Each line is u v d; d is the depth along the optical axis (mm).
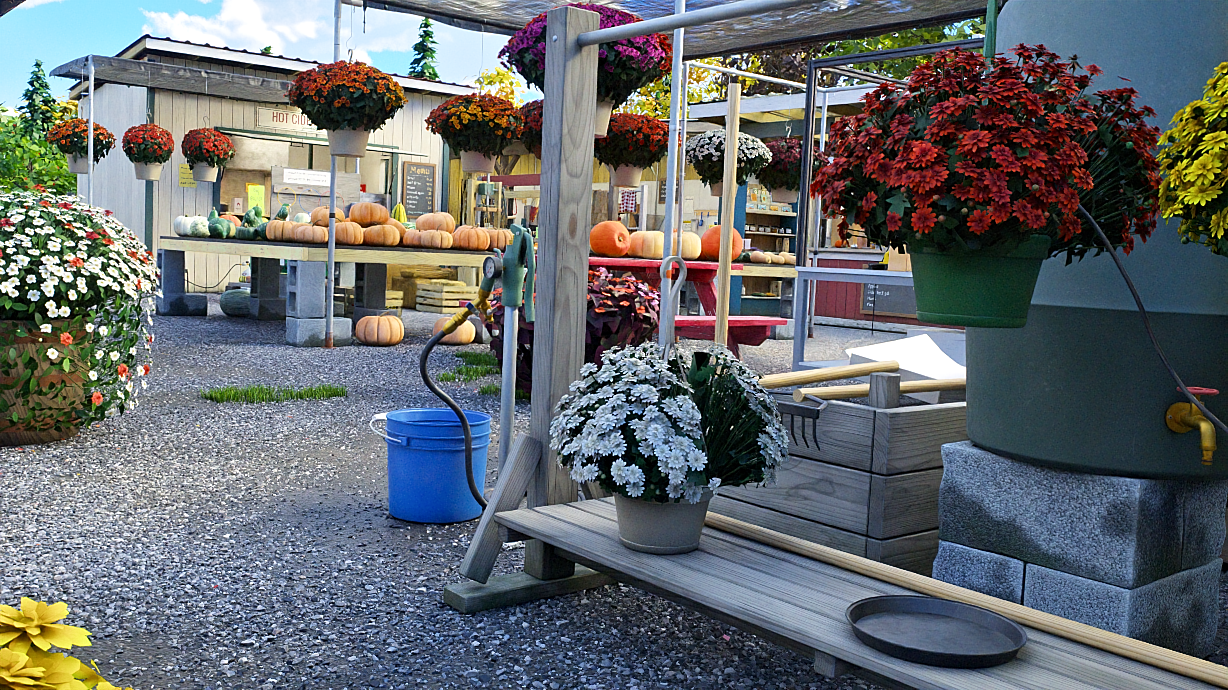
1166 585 1993
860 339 10806
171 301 9646
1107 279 1876
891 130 1526
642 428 1828
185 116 13384
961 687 1407
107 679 1805
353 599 2266
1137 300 1398
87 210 3686
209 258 13724
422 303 12297
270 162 16605
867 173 1453
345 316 10117
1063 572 1995
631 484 1815
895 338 11233
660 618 2231
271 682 1805
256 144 16443
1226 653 2180
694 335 7337
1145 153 1456
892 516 2379
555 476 2315
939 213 1399
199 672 1851
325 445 3949
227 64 13952
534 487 2334
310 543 2660
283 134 14142
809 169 5516
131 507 2926
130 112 13602
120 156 13957
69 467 3389
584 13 2255
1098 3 1887
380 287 8998
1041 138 1345
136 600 2197
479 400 5265
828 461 2471
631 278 5264
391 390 5487
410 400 5165
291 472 3458
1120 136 1567
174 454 3638
